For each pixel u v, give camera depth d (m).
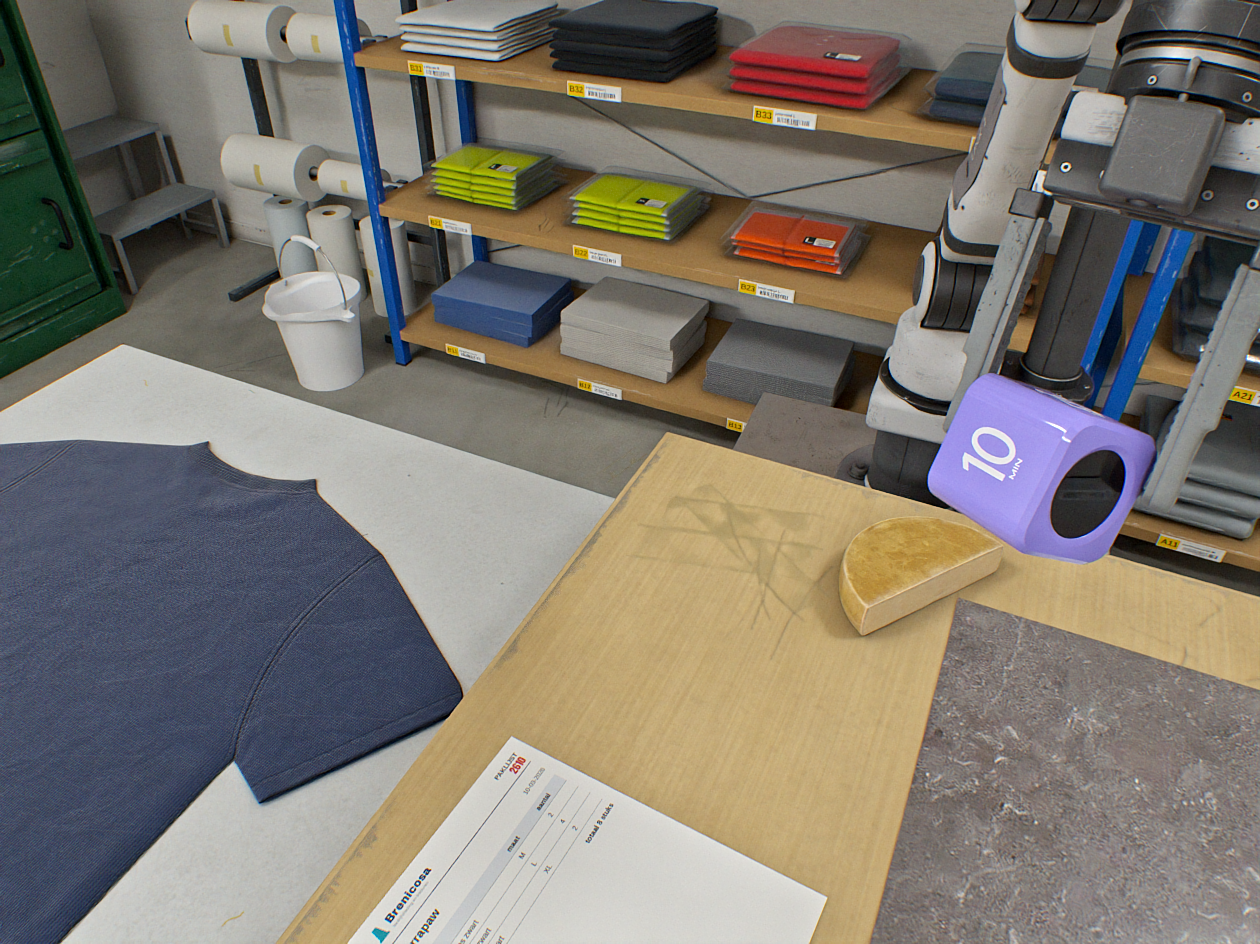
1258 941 0.452
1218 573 1.947
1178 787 0.526
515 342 2.488
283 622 0.757
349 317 2.383
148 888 0.574
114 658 0.723
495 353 2.456
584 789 0.526
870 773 0.536
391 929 0.459
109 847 0.591
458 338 2.522
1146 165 0.312
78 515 0.866
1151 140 0.311
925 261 0.804
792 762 0.542
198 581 0.795
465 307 2.502
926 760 0.542
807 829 0.507
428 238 2.824
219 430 0.990
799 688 0.587
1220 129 0.303
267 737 0.663
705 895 0.475
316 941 0.454
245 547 0.831
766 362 2.232
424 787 0.527
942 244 0.785
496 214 2.274
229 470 0.928
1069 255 0.788
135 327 2.815
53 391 1.053
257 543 0.836
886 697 0.582
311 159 2.657
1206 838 0.499
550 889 0.477
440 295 2.516
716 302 2.621
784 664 0.604
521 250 2.828
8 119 2.373
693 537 0.706
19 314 2.551
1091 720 0.565
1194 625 0.632
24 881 0.571
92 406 1.028
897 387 0.871
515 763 0.540
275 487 0.903
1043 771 0.536
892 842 0.500
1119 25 1.816
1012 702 0.577
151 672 0.712
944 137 1.629
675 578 0.669
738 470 0.775
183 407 1.027
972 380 0.384
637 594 0.656
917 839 0.501
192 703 0.688
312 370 2.470
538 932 0.459
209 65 2.965
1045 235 0.373
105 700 0.689
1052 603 0.650
